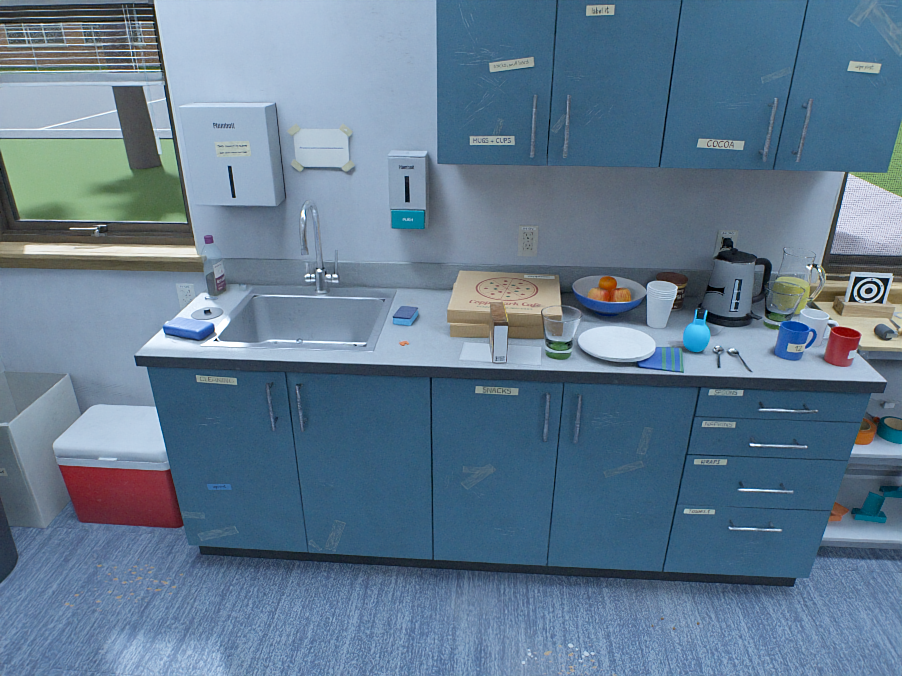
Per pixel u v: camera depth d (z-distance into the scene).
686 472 2.061
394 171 2.176
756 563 2.205
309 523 2.274
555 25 1.841
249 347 2.010
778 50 1.729
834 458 1.998
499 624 2.182
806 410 1.885
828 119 1.795
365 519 2.247
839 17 1.683
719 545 2.182
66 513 2.668
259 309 2.398
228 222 2.413
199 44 2.144
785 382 1.843
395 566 2.416
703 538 2.174
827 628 2.156
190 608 2.238
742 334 2.096
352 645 2.107
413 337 2.077
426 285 2.442
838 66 1.735
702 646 2.099
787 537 2.147
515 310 2.041
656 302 2.088
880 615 2.200
